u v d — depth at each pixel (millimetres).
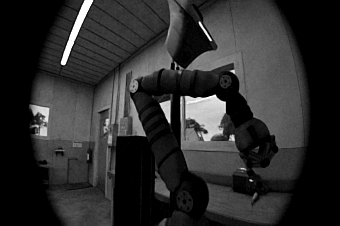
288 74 1086
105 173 3602
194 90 391
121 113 3102
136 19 2111
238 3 1486
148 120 434
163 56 2316
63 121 3865
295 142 997
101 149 3958
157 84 449
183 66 636
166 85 436
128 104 2931
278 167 1070
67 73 3781
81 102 4373
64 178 3706
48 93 3545
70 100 4084
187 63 635
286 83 1095
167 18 2118
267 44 1237
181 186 350
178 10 493
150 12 2004
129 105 2800
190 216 323
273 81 1178
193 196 328
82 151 4261
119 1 1791
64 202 2575
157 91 459
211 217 835
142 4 1864
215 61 1625
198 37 555
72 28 2163
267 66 1226
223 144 1441
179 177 360
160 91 469
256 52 1310
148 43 2663
